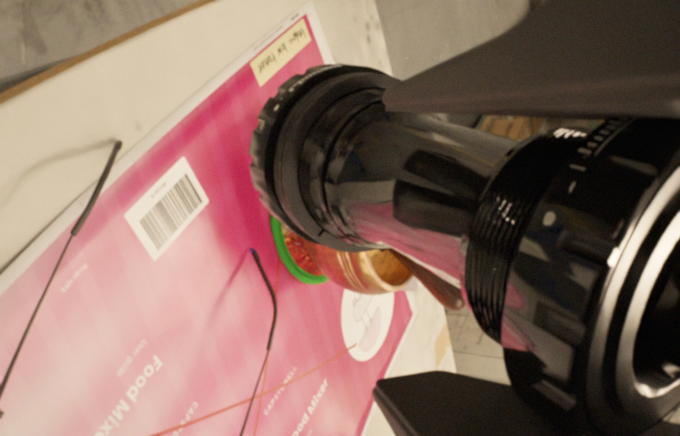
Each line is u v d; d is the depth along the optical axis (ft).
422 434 0.221
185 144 0.924
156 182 0.875
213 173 0.984
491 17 12.006
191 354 0.954
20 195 0.678
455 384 0.262
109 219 0.801
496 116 9.875
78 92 0.744
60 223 0.728
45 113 0.702
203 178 0.963
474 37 10.958
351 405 1.432
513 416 0.233
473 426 0.226
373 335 1.544
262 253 1.108
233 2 1.003
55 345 0.725
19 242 0.680
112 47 0.791
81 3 3.630
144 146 0.851
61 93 0.720
